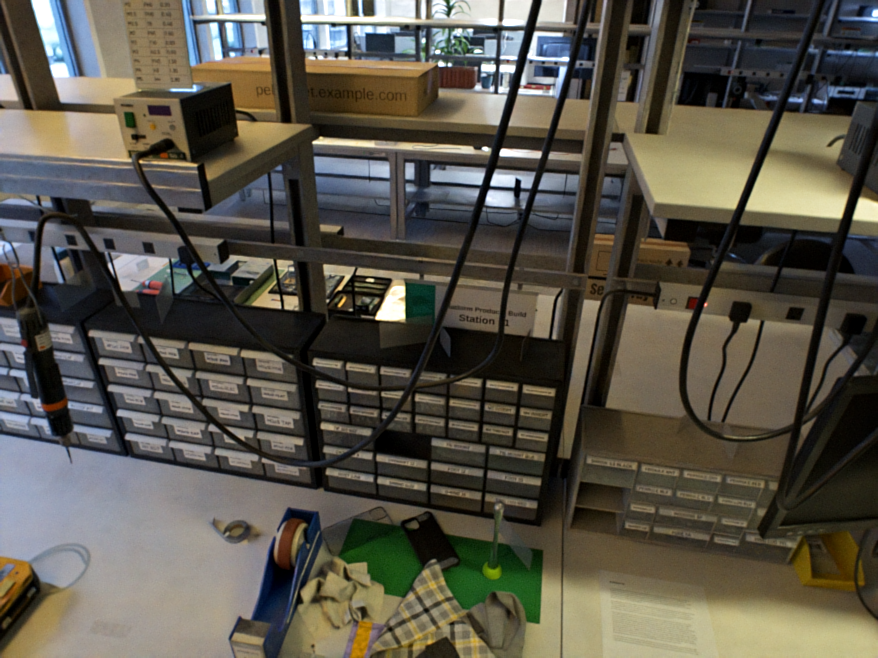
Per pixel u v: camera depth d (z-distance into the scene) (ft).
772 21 20.823
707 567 3.891
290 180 3.846
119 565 3.815
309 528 3.707
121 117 2.619
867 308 3.321
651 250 11.962
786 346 6.364
